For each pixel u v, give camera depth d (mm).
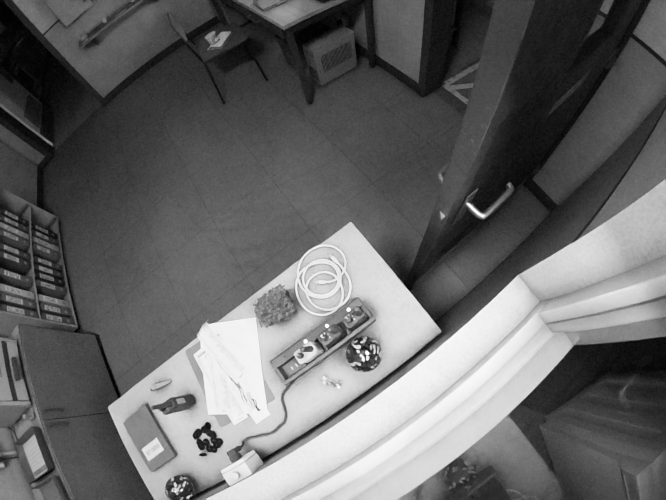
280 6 1590
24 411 973
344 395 799
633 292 306
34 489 801
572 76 500
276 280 937
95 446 1177
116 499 1032
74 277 2061
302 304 895
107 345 1814
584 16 282
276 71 2400
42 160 2633
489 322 666
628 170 456
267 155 2093
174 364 895
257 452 773
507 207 1714
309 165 2009
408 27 1638
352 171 1945
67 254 2158
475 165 488
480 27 2298
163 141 2348
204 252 1920
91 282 2010
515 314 660
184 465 779
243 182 2048
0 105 1908
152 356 1741
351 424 639
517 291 676
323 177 1962
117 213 2179
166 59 2852
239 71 2490
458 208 689
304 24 1580
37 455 898
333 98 2184
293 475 614
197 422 823
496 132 422
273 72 2402
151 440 802
